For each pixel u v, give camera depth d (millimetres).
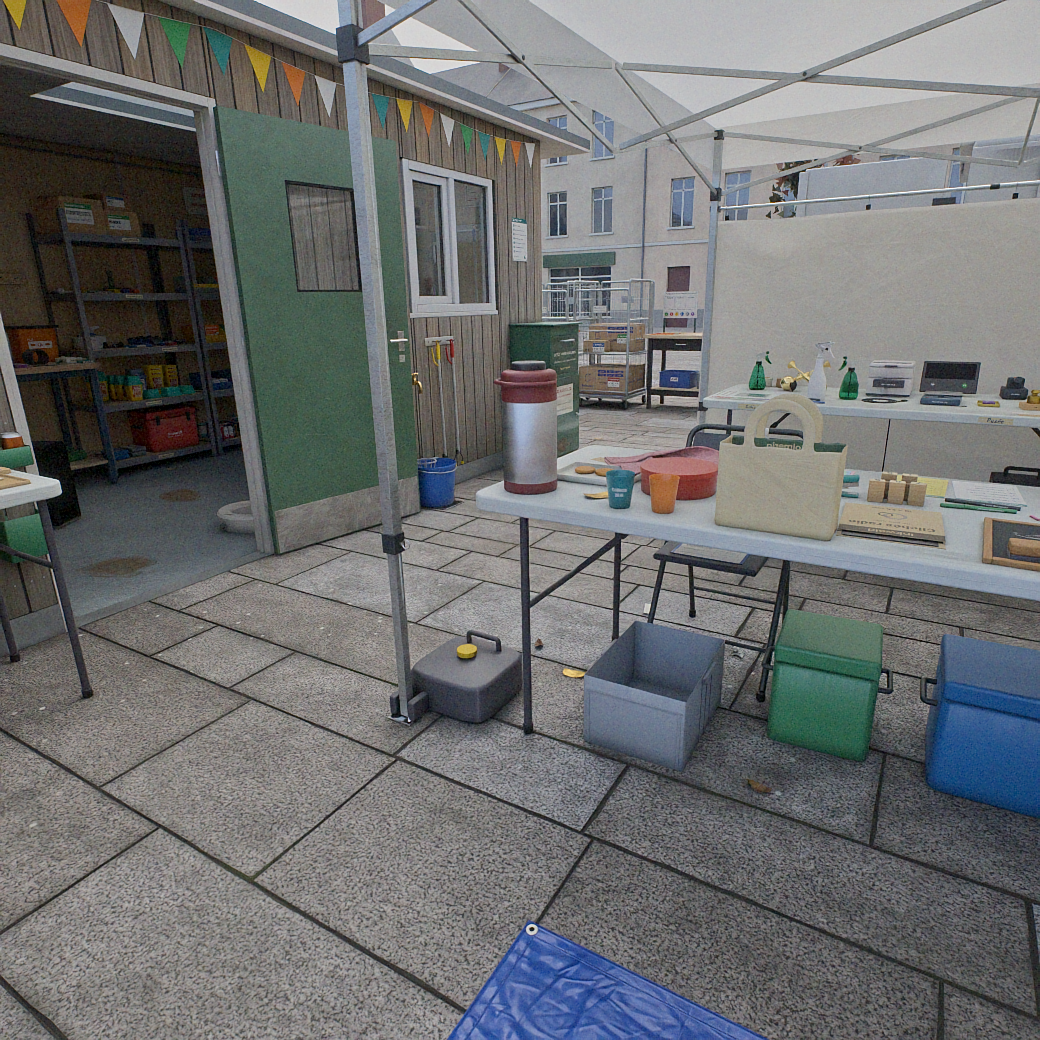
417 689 2175
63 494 4095
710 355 4320
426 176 4223
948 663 1782
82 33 2509
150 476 5293
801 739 1958
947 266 3580
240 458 5865
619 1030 1214
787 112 3717
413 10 1490
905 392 3438
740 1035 1201
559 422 5334
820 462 1415
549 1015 1241
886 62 3267
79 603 3024
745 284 4114
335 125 3546
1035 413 2940
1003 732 1667
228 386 6046
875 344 3842
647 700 1866
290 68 3272
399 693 2125
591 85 2659
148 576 3315
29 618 2636
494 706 2130
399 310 3838
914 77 3318
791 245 3939
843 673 1852
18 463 2455
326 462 3663
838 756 1924
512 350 5244
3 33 2312
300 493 3579
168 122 4581
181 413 5699
